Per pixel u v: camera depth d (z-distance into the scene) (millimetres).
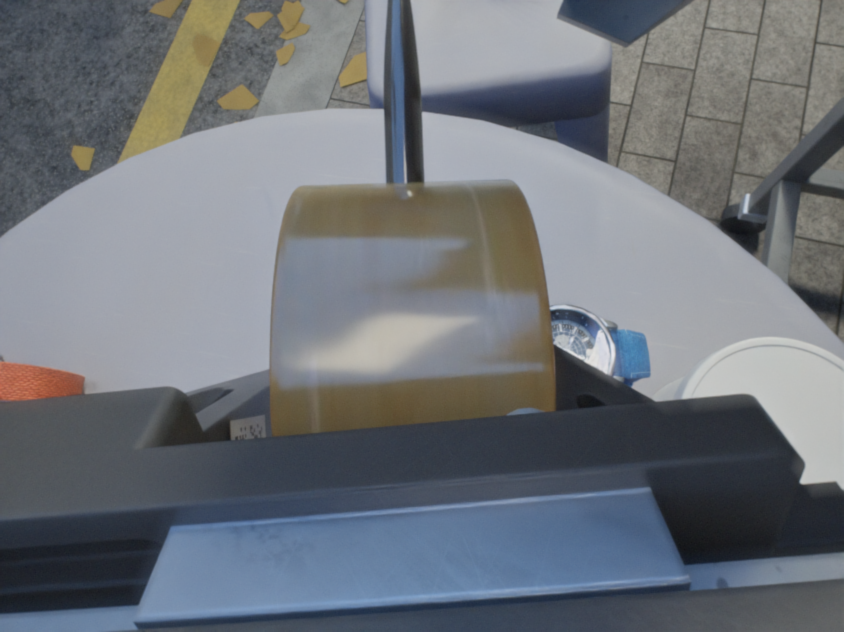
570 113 654
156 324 346
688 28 1100
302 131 367
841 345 287
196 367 335
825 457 199
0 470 52
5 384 289
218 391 89
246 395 81
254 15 1271
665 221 315
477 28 632
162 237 362
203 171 371
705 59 1078
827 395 204
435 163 346
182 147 380
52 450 54
